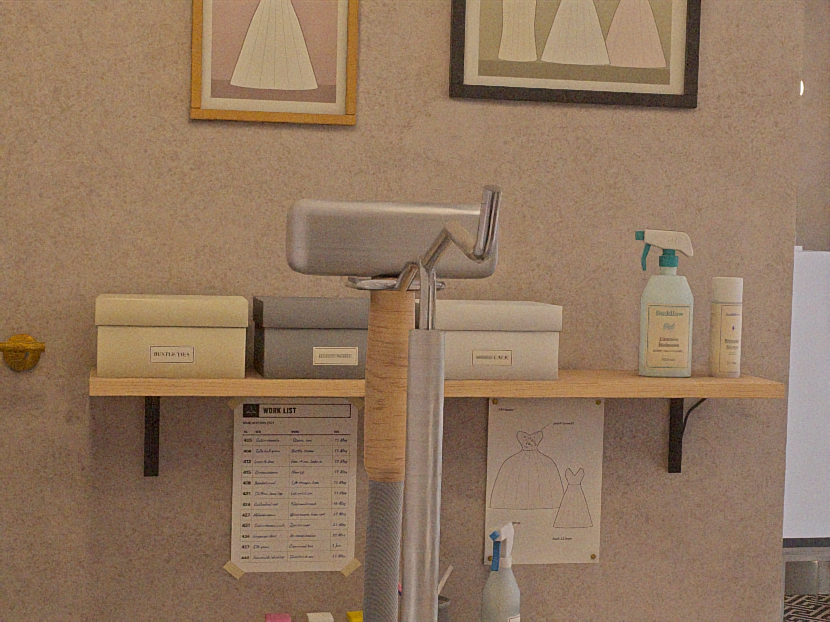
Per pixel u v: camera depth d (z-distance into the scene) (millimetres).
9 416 2416
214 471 2488
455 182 2542
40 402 2424
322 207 956
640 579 2654
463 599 2589
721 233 2646
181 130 2444
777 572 2707
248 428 2493
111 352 2255
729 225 2648
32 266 2409
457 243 783
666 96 2590
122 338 2257
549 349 2395
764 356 2676
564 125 2575
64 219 2415
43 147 2401
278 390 2278
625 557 2645
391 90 2510
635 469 2639
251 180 2472
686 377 2508
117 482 2457
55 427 2431
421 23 2514
